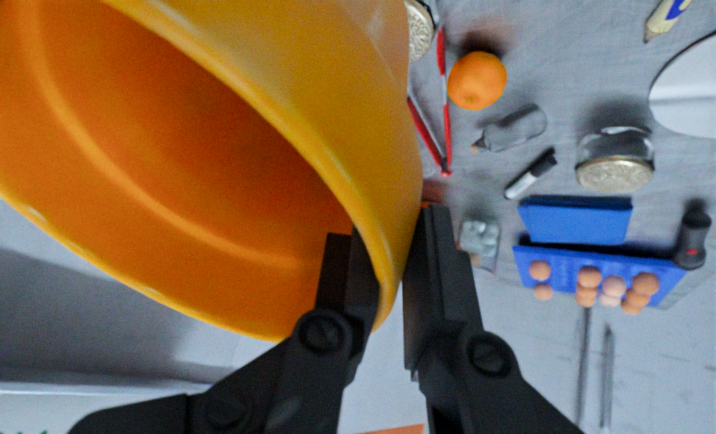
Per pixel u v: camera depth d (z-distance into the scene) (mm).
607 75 376
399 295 1410
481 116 484
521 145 517
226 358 681
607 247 742
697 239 562
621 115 419
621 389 1586
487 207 723
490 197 682
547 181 583
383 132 75
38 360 430
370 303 81
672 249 677
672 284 757
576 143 483
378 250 75
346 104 67
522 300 1944
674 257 640
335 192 65
